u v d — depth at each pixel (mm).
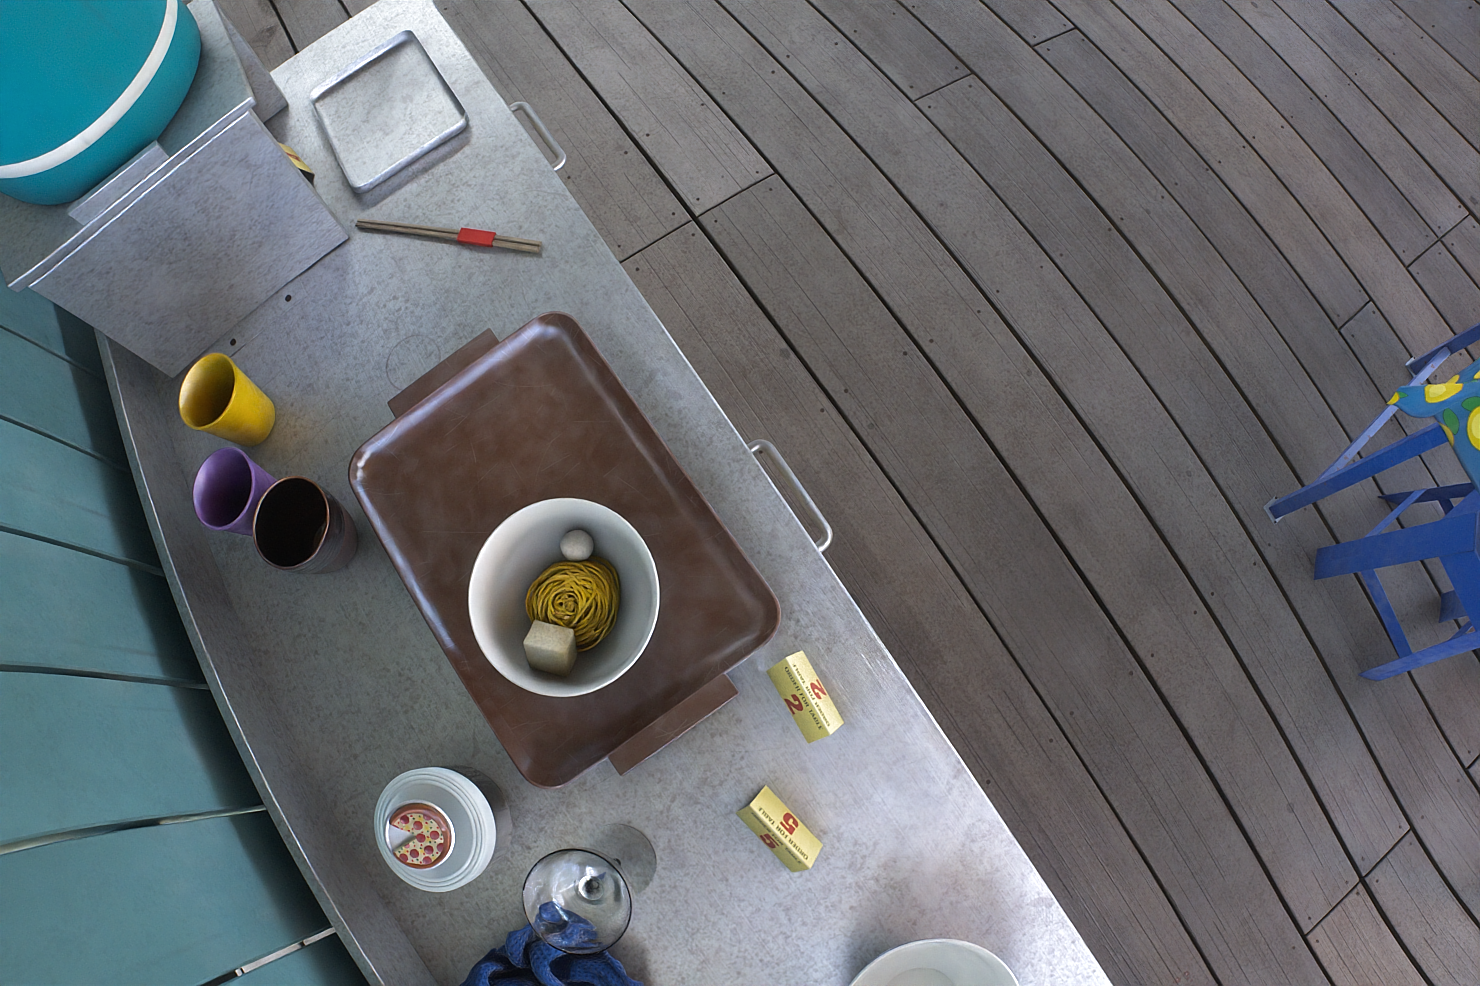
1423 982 1397
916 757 716
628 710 725
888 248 1757
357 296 817
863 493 1647
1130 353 1701
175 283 698
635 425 771
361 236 833
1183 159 1809
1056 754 1536
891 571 1615
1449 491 1389
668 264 1757
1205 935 1445
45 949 381
